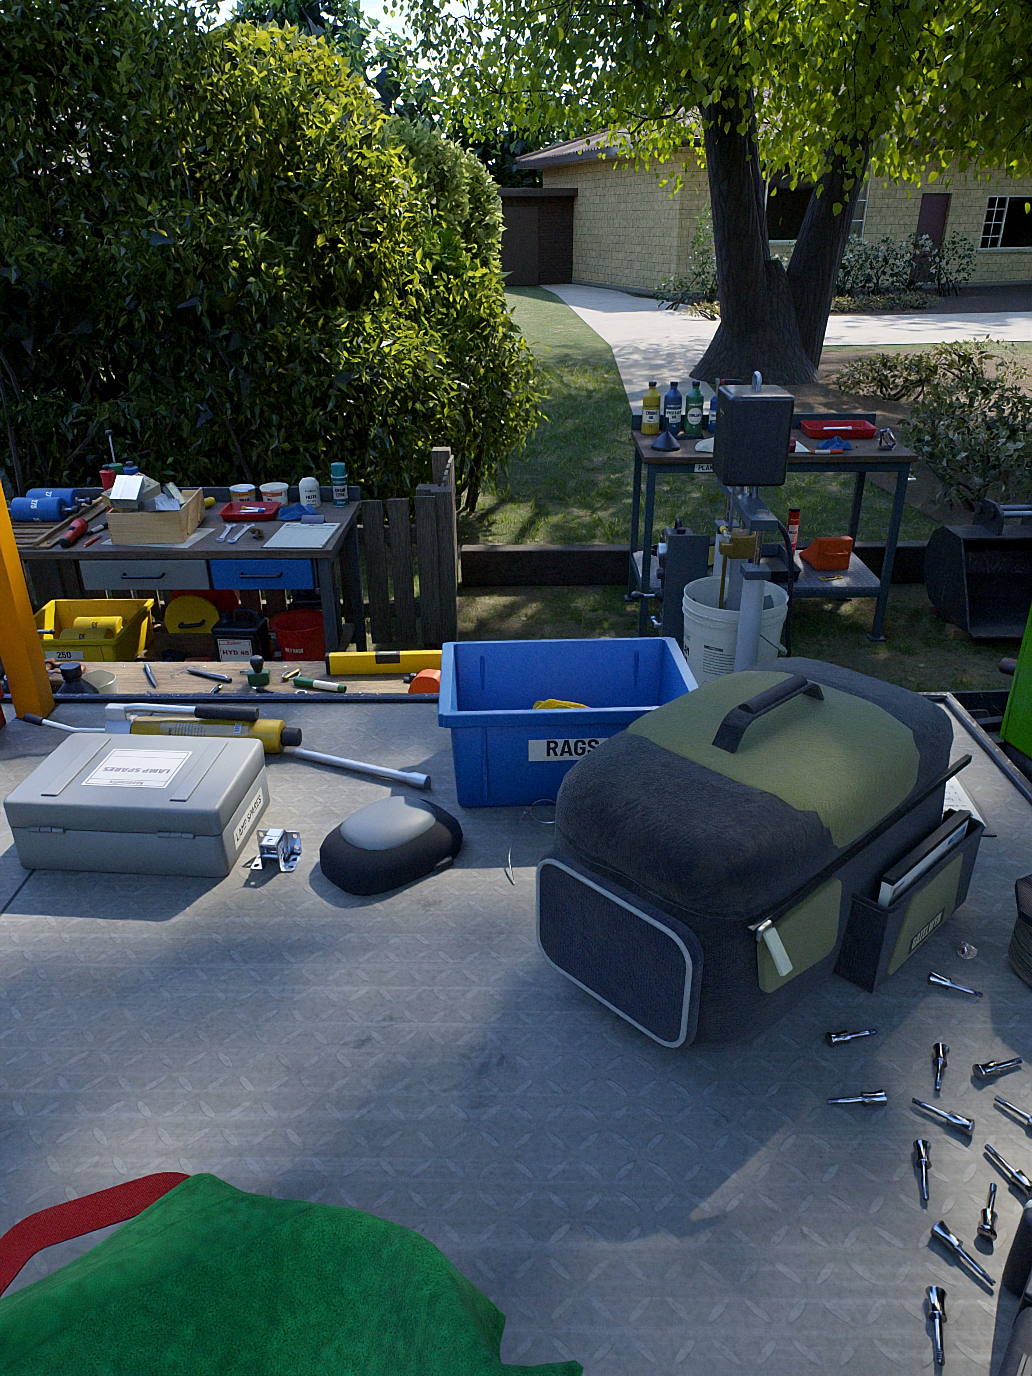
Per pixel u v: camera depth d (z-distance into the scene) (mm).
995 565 4830
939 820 1194
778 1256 827
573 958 1068
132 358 5925
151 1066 1021
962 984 1116
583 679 1630
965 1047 1032
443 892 1279
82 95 5086
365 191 5084
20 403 5144
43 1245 661
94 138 5208
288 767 1575
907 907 1071
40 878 1315
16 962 1167
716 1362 751
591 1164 910
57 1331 591
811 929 988
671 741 1067
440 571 4246
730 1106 967
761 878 921
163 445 5369
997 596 4775
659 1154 918
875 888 1104
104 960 1168
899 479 4148
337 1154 922
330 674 2318
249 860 1347
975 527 4571
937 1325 765
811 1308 788
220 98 4937
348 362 5096
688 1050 1032
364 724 1706
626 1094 982
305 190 5106
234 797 1323
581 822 1013
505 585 5180
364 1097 982
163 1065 1022
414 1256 629
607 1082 995
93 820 1283
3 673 2301
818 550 4531
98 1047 1045
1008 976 1127
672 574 3050
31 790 1310
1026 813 1431
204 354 5273
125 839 1293
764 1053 1028
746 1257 827
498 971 1144
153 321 5536
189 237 4761
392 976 1138
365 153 5082
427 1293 606
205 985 1128
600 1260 826
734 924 926
